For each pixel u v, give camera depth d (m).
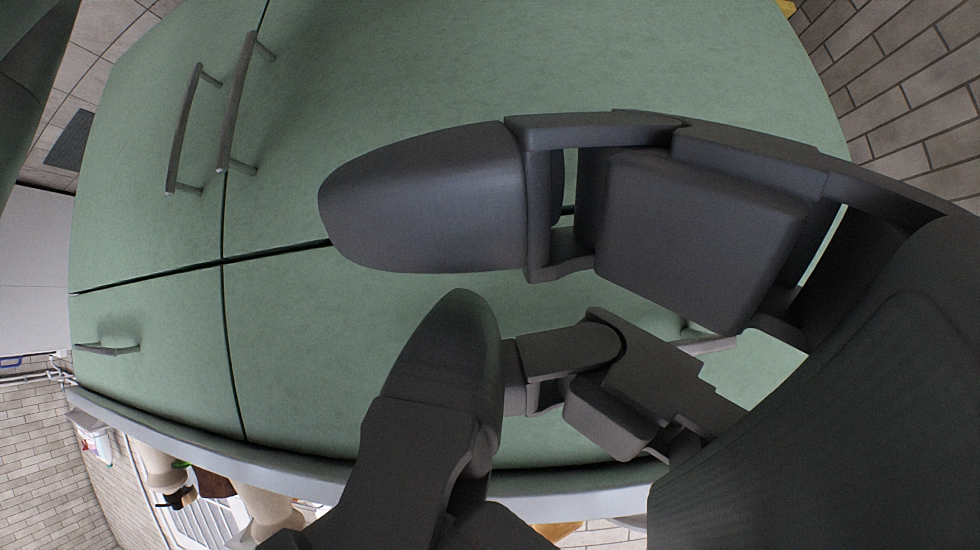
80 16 0.225
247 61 0.193
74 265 0.287
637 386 0.062
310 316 0.201
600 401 0.064
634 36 0.181
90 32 0.271
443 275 0.189
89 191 0.289
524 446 0.176
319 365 0.198
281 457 0.194
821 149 0.155
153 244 0.240
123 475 0.891
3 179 0.056
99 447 0.766
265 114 0.223
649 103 0.178
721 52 0.171
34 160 0.489
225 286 0.216
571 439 0.172
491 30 0.197
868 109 0.327
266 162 0.217
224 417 0.211
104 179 0.279
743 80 0.168
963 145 0.160
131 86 0.291
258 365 0.207
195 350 0.220
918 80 0.202
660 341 0.072
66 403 1.029
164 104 0.260
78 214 0.294
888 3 0.188
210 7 0.269
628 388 0.062
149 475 0.251
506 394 0.071
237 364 0.210
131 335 0.241
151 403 0.231
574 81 0.186
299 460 0.192
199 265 0.236
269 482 0.177
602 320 0.081
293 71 0.222
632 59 0.181
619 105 0.180
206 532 0.794
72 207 0.791
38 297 0.617
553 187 0.052
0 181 0.054
